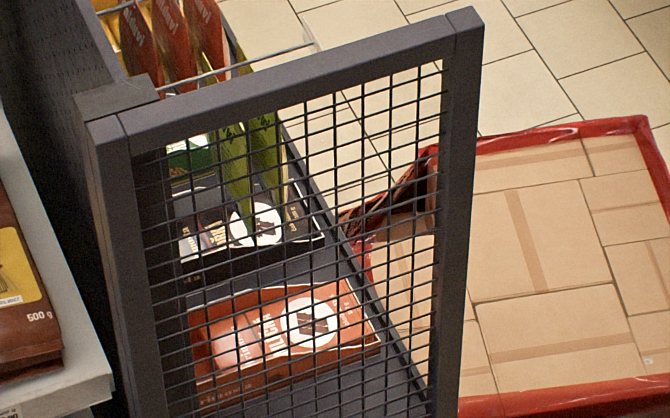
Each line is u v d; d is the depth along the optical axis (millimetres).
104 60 1380
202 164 2037
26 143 2164
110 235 1405
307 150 1444
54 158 1923
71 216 1946
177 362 1607
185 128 1349
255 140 1584
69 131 1722
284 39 4001
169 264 1501
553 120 3837
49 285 1732
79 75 1530
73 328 1700
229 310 1889
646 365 2877
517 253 3024
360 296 1945
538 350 2895
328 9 4061
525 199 3099
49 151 1948
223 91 1357
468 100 1459
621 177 3130
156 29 1682
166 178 1420
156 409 1602
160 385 1578
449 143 1495
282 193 1474
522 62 3948
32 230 1776
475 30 1400
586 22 4024
